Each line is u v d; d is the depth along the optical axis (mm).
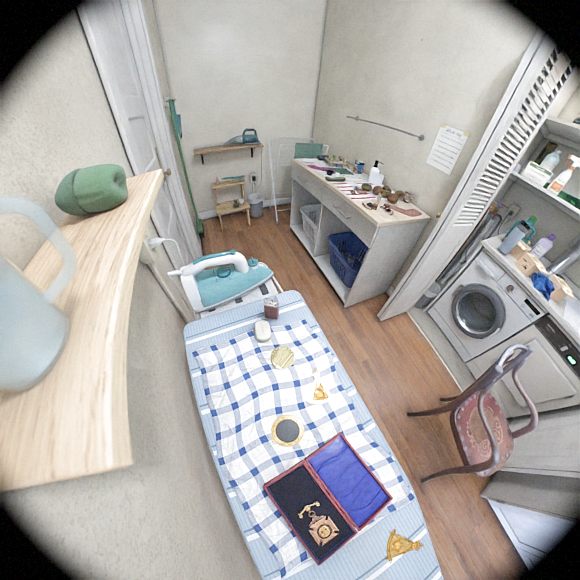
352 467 301
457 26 442
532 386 783
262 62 1229
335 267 1791
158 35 762
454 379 1268
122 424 68
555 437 499
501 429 655
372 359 1374
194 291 479
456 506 699
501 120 411
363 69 1034
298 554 202
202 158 1733
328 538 214
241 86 1357
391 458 319
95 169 143
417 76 752
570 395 571
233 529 316
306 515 243
